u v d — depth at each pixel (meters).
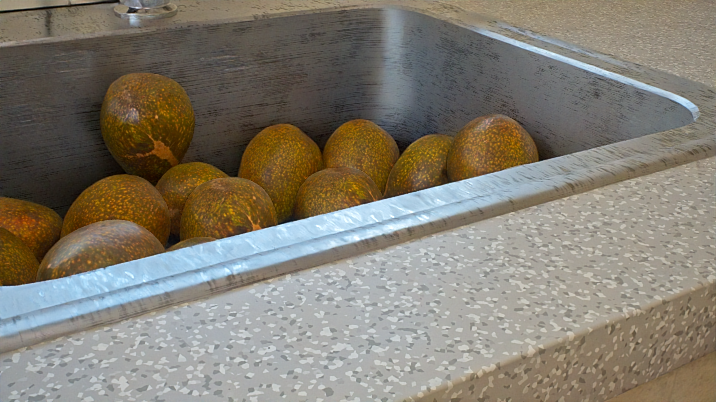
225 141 0.764
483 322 0.312
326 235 0.367
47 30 0.676
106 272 0.333
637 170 0.442
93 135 0.698
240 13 0.748
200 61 0.727
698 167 0.455
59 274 0.408
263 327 0.306
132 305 0.311
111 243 0.416
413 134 0.821
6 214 0.606
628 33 0.729
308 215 0.639
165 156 0.665
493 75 0.713
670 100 0.567
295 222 0.378
